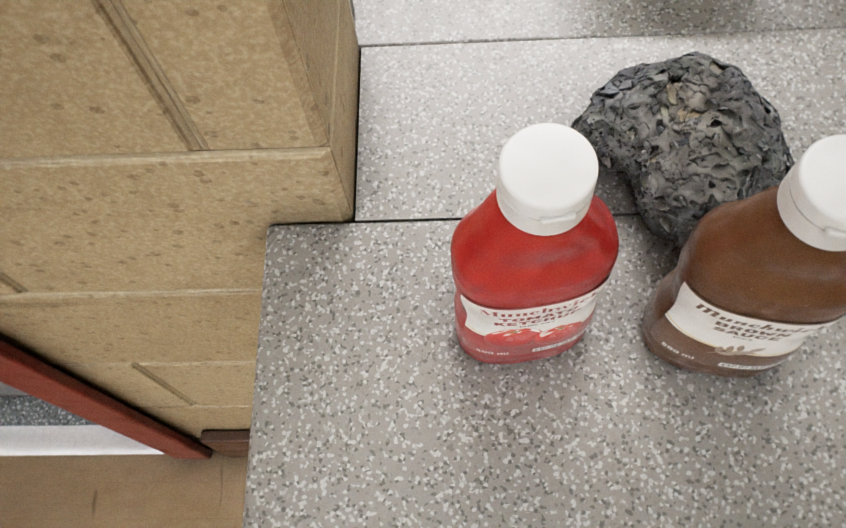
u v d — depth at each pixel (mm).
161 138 438
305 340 503
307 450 475
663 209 485
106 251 587
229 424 1204
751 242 341
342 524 457
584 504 453
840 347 479
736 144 478
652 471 458
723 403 470
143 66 382
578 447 466
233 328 759
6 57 372
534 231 322
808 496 447
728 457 458
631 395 476
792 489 449
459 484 461
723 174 474
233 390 996
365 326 504
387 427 477
